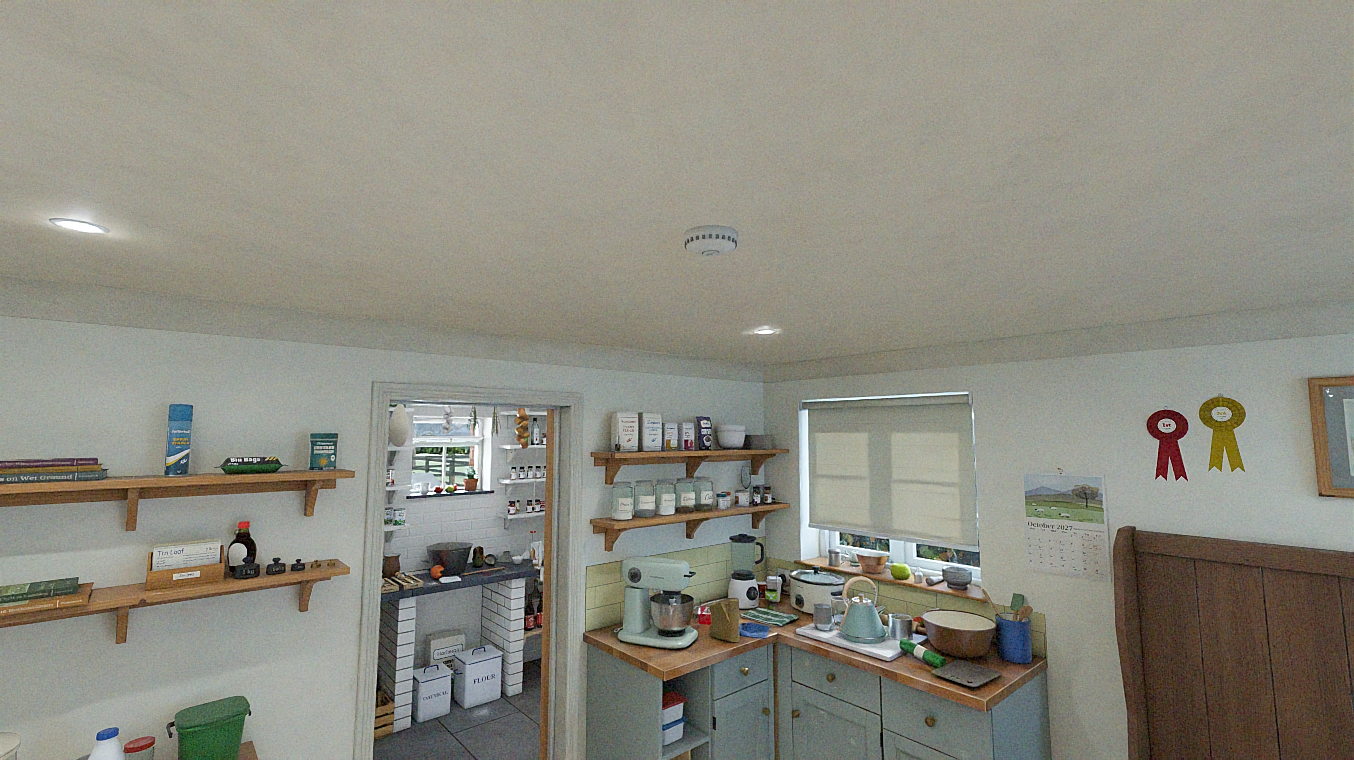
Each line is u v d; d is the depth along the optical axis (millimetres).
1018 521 2599
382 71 703
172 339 1891
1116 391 2362
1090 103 772
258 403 2024
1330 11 613
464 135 850
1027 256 1423
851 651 2547
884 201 1087
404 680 3763
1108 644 2339
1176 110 791
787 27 625
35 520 1680
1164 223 1207
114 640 1767
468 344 2491
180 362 1900
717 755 2525
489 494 4728
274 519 2033
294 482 2062
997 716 2141
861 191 1042
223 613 1931
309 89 741
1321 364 1961
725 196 1063
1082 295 1820
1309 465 1968
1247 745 1997
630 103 767
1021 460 2603
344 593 2155
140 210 1145
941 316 2136
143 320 1844
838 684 2560
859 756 2478
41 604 1535
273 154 913
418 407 4414
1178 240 1312
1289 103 778
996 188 1032
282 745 2012
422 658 4324
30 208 1141
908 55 672
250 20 621
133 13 614
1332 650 1870
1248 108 788
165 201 1100
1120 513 2331
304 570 1955
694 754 2591
